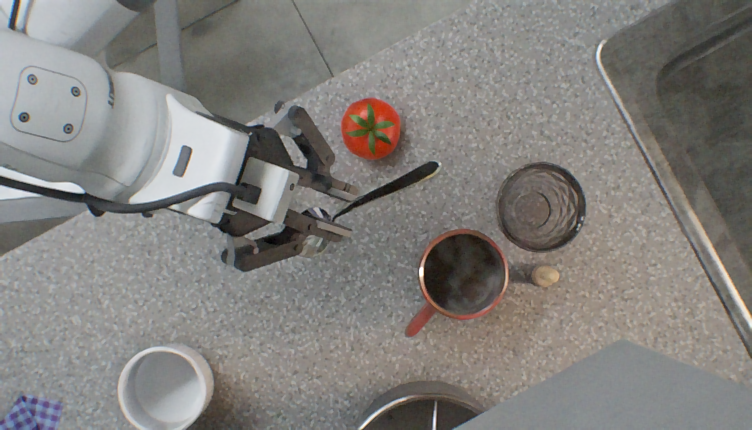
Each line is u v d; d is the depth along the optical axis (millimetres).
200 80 2527
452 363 1610
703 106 1785
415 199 1613
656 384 808
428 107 1615
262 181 1149
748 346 1607
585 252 1612
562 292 1612
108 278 1612
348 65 2528
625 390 841
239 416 1610
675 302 1611
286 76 2527
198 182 1114
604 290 1612
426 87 1615
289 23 2529
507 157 1614
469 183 1614
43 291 1612
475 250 1608
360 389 1610
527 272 1612
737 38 1786
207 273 1612
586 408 851
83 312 1612
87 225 1613
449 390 1530
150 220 1613
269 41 2528
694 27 1614
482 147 1614
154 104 1127
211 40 2528
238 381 1610
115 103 1103
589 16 1616
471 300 1607
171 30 2322
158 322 1611
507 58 1616
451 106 1615
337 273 1612
